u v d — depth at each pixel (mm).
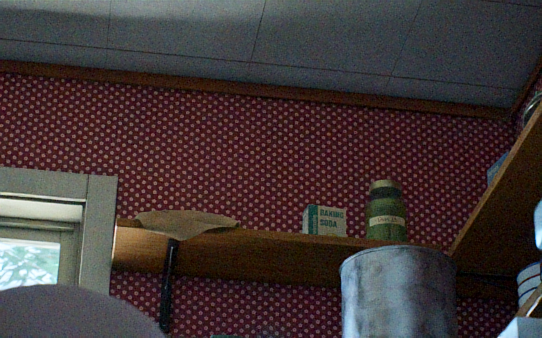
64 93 3046
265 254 2763
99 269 2837
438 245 2747
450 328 2409
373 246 2725
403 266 2423
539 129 2303
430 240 2999
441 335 2382
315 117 3110
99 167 2969
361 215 3005
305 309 2877
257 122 3081
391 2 2835
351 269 2476
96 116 3029
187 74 3098
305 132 3087
